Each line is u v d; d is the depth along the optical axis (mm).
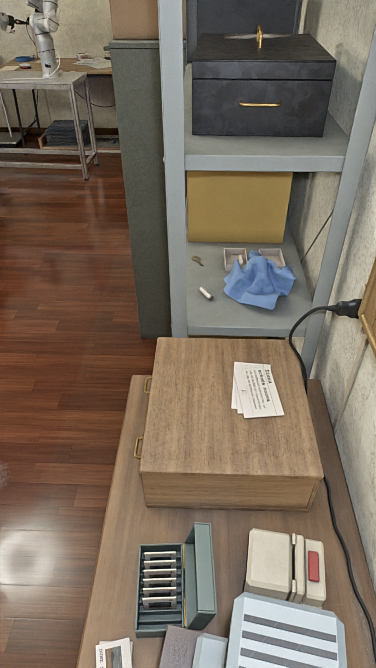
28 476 1694
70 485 1664
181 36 639
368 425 766
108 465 1729
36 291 2633
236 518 787
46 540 1507
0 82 3464
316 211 1157
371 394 755
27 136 4923
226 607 679
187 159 759
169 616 668
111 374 2107
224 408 814
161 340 959
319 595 629
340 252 866
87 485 1664
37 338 2308
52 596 1375
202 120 819
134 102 1553
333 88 1023
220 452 741
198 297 1096
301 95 780
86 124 4470
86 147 4469
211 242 1307
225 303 1077
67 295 2601
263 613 351
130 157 1681
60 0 4135
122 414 1922
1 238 3133
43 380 2078
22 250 3003
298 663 323
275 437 764
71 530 1533
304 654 328
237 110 804
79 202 3589
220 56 772
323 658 326
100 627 660
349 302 723
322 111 795
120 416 1914
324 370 1050
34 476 1694
